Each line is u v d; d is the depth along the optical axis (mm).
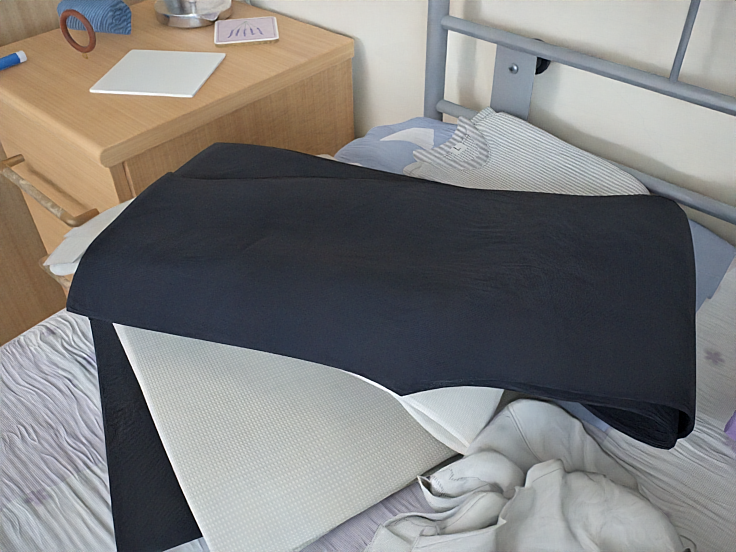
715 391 505
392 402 482
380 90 979
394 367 435
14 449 458
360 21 938
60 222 982
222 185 597
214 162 652
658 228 542
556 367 440
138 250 513
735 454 463
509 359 437
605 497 411
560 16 730
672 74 615
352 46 935
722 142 677
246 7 1041
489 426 435
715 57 641
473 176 708
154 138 756
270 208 566
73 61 895
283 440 441
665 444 450
